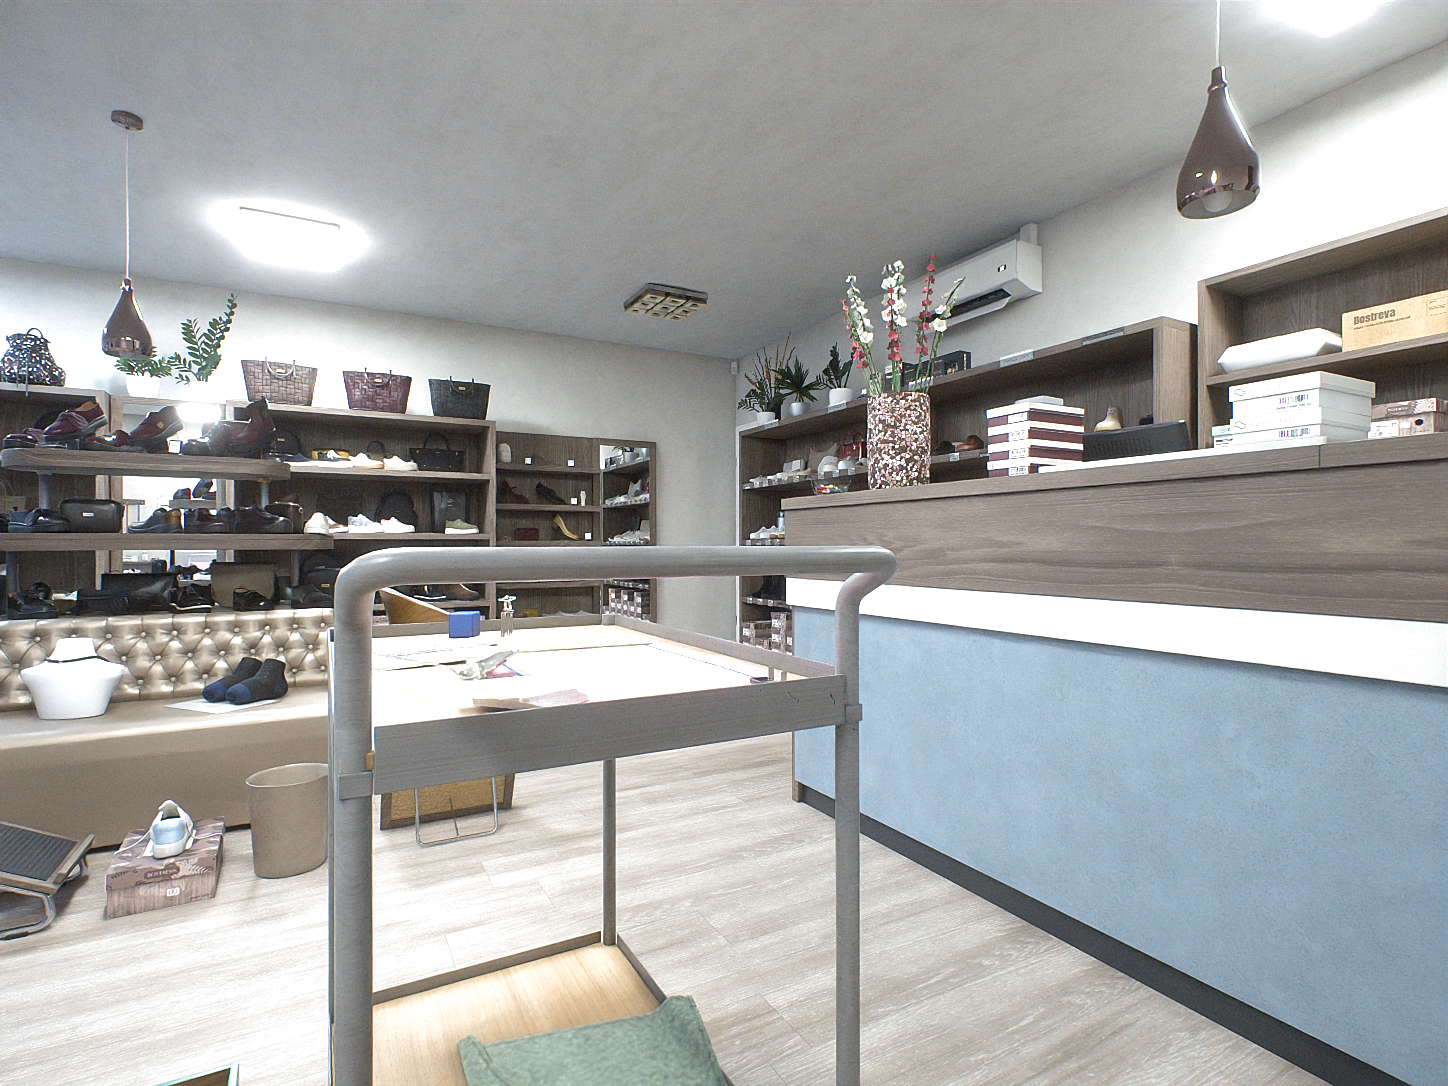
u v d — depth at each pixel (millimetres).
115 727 2256
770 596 5649
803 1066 1331
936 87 2797
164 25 2455
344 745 522
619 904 1933
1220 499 1394
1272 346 2767
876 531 2259
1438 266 2548
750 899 1958
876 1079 1299
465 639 1100
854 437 5144
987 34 2507
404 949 1720
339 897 523
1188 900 1475
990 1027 1438
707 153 3265
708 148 3224
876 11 2397
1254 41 2545
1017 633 1838
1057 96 2855
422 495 5535
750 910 1899
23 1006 1510
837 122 3028
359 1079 525
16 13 2398
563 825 2478
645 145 3199
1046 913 1788
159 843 1942
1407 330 2420
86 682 2350
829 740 2520
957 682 2011
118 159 3305
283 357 5125
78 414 2907
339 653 523
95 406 2980
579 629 1308
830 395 4994
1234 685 1400
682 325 5824
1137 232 3504
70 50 2577
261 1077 1307
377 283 4876
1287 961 1324
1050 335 3924
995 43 2552
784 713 702
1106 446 1909
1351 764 1241
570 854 2246
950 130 3088
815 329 5792
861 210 3826
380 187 3569
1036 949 1714
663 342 6312
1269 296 3002
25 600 2667
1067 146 3214
